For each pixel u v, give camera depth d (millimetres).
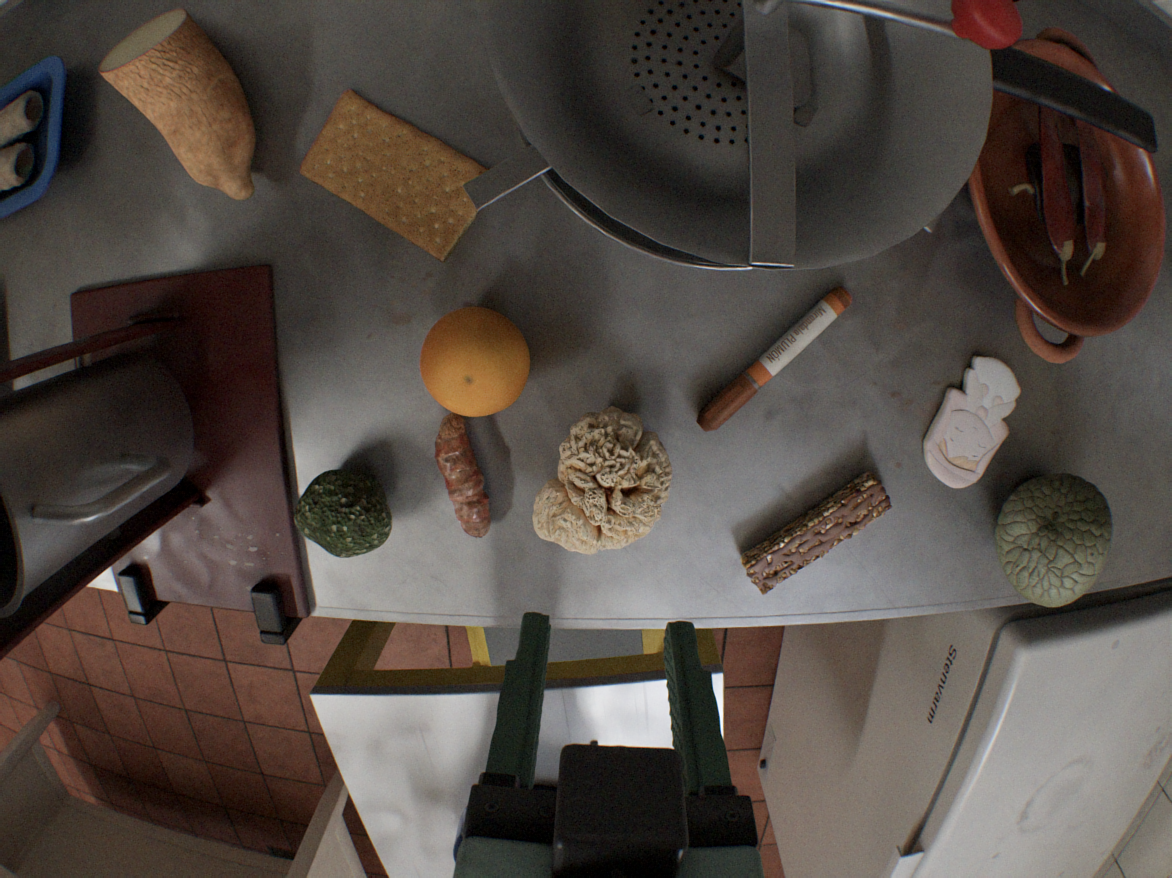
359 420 457
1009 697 548
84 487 292
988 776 579
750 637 1486
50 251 424
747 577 480
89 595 1550
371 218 418
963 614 668
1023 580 406
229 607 497
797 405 443
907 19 192
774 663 1506
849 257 245
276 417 450
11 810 1256
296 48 383
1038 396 432
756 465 456
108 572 505
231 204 416
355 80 390
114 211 416
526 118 236
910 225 240
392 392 450
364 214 417
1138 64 333
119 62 322
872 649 931
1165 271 391
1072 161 340
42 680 1680
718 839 162
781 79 222
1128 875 654
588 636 1209
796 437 449
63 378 317
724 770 200
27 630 261
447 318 388
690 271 421
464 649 1520
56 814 1483
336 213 417
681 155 317
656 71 309
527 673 244
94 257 426
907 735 770
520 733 214
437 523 476
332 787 1518
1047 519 397
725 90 310
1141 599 558
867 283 417
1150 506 453
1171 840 563
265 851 1814
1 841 1132
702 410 435
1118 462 443
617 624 493
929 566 474
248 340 435
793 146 229
